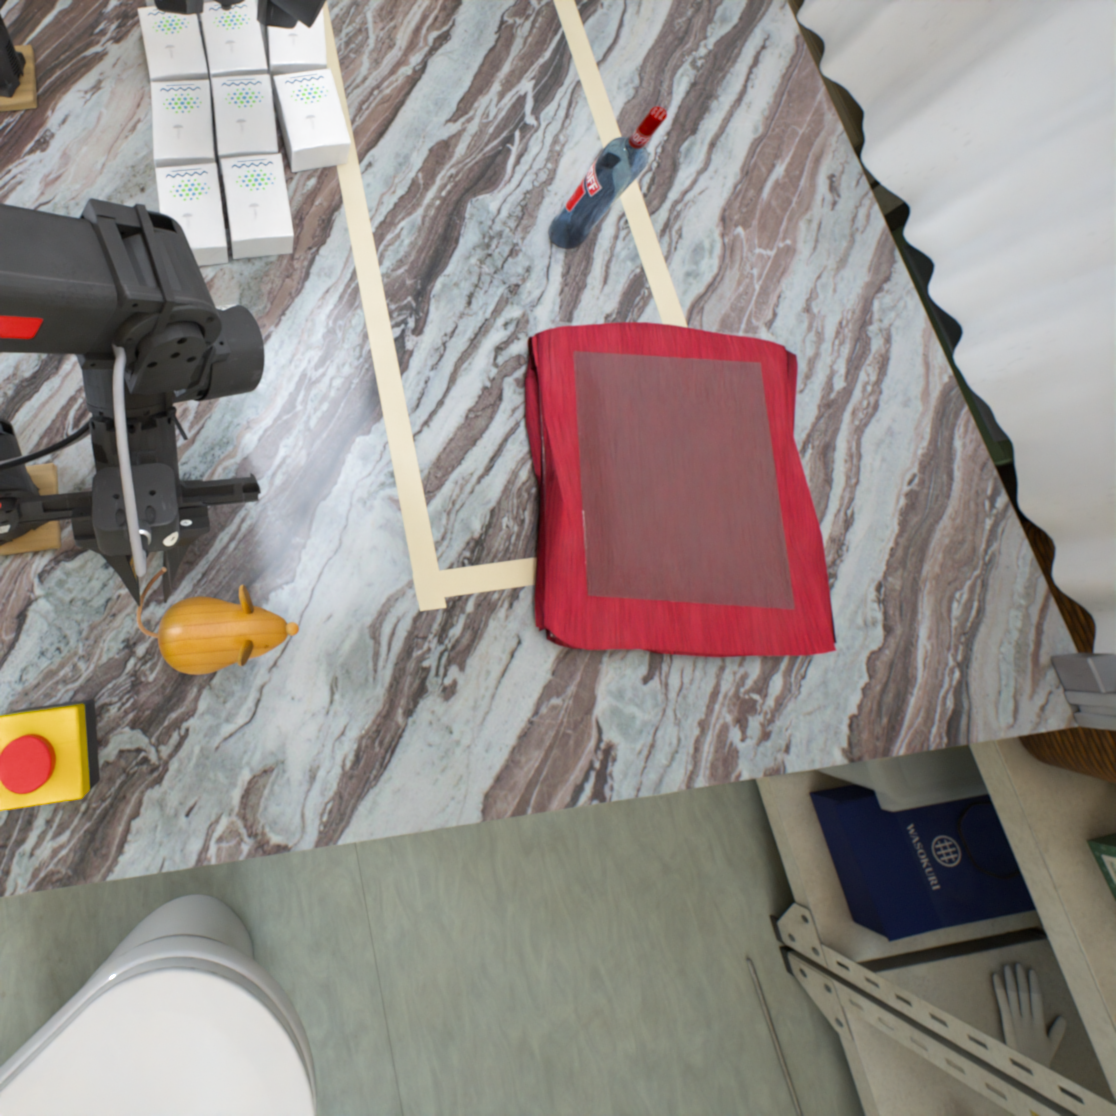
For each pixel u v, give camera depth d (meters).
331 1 0.722
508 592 0.552
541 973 1.157
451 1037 1.130
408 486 0.575
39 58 0.696
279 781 0.510
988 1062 0.837
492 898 1.188
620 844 1.215
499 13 0.721
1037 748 0.757
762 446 0.561
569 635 0.518
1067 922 0.732
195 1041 0.757
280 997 0.815
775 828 1.145
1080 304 0.525
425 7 0.722
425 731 0.521
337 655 0.536
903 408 0.602
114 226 0.289
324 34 0.670
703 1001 1.149
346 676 0.532
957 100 0.586
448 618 0.545
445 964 1.159
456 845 1.211
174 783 0.509
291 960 1.157
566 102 0.690
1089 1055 1.041
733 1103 1.110
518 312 0.623
